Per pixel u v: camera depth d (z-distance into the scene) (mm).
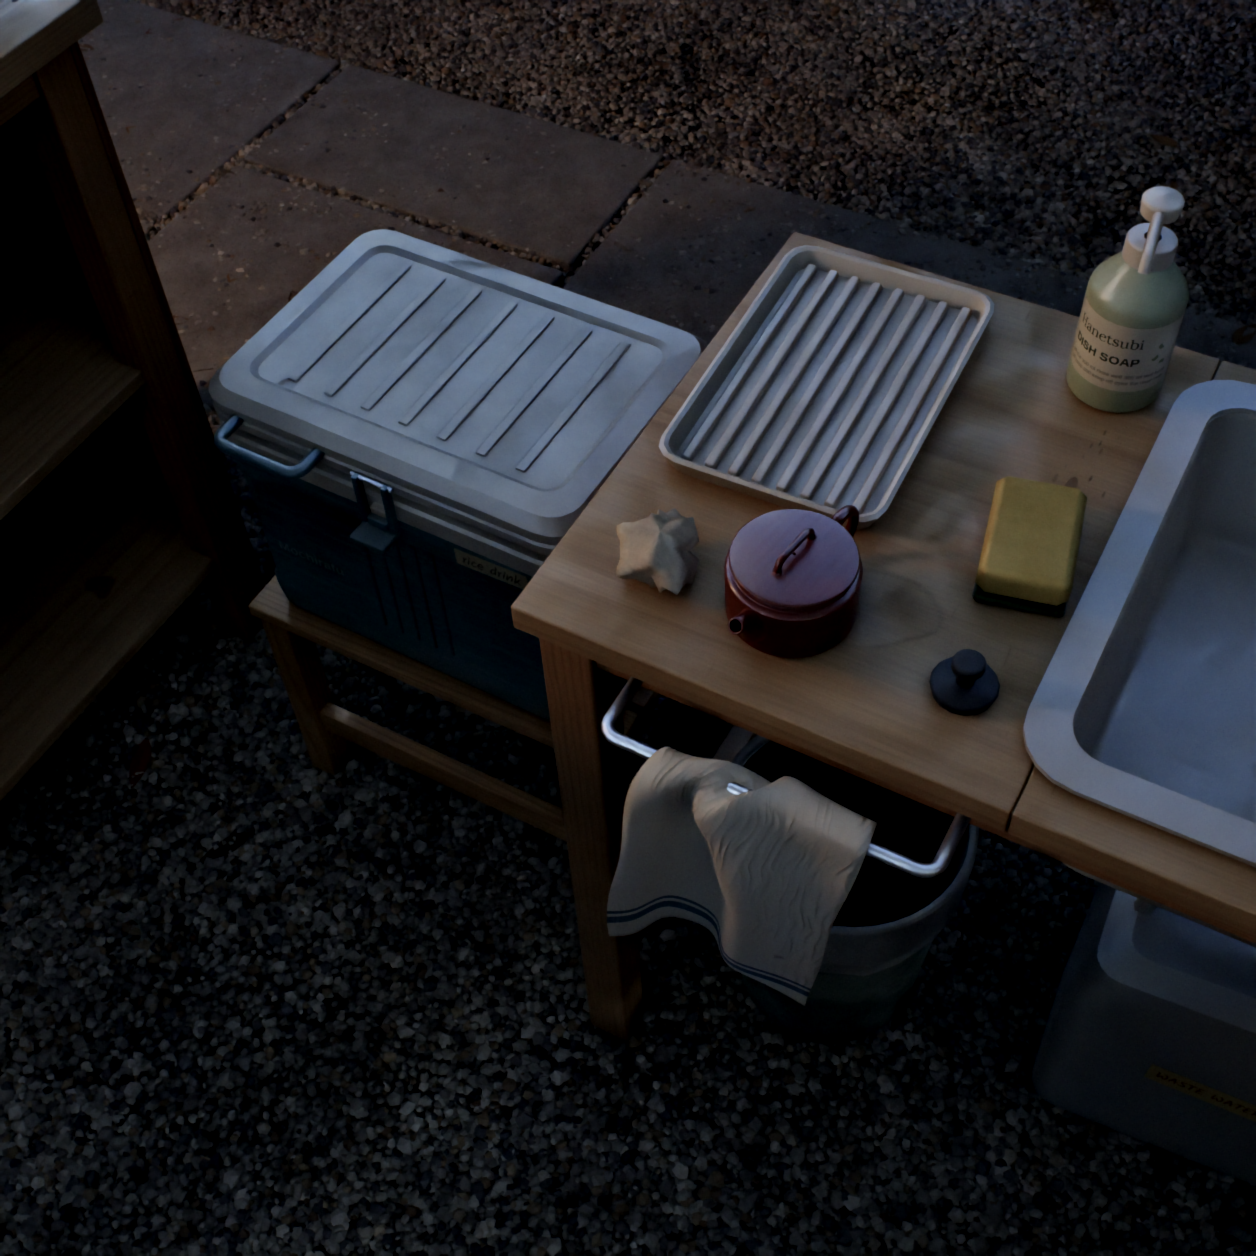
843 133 2608
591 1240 1520
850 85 2704
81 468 1957
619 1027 1605
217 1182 1569
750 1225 1512
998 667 1022
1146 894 988
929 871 979
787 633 1009
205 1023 1661
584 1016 1652
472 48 2814
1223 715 1135
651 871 1134
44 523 1906
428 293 1453
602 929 1444
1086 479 1124
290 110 2721
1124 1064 1434
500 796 1677
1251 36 2748
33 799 1865
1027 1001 1638
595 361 1390
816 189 2528
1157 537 1084
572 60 2785
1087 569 1071
